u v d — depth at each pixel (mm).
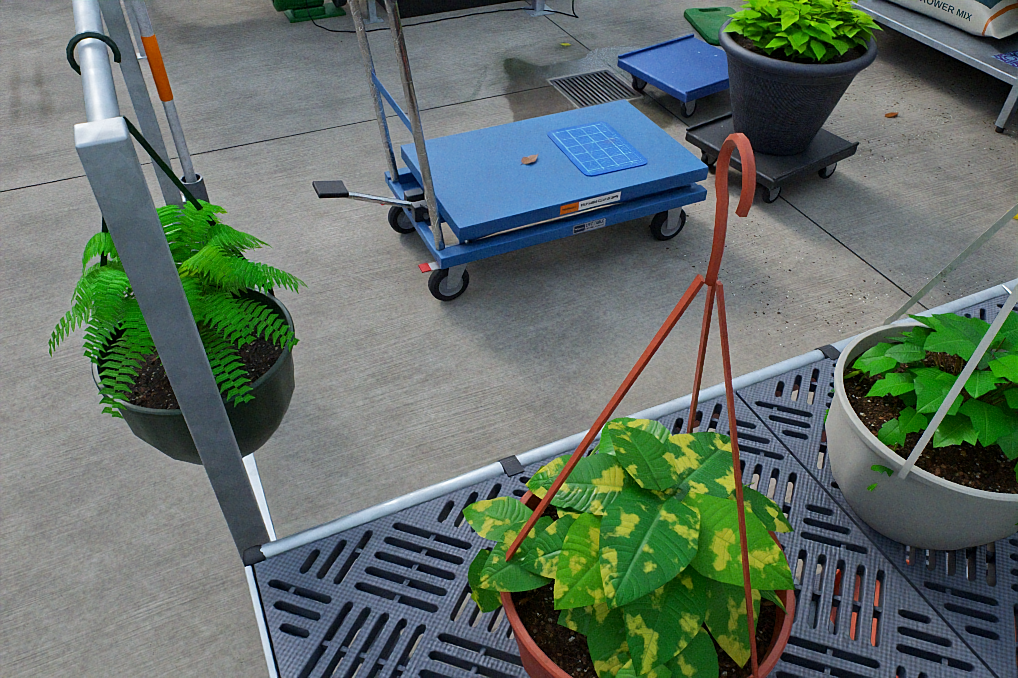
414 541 880
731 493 620
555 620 659
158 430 975
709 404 1039
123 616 1595
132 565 1681
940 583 848
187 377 761
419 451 1919
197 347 744
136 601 1620
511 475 948
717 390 1061
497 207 2208
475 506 703
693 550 564
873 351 847
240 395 920
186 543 1722
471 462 1896
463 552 871
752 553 580
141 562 1687
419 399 2048
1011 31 3196
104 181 611
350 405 2030
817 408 1036
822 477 952
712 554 579
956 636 804
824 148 2759
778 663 781
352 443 1936
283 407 1057
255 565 856
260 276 943
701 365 574
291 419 1992
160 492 1822
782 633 633
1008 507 753
